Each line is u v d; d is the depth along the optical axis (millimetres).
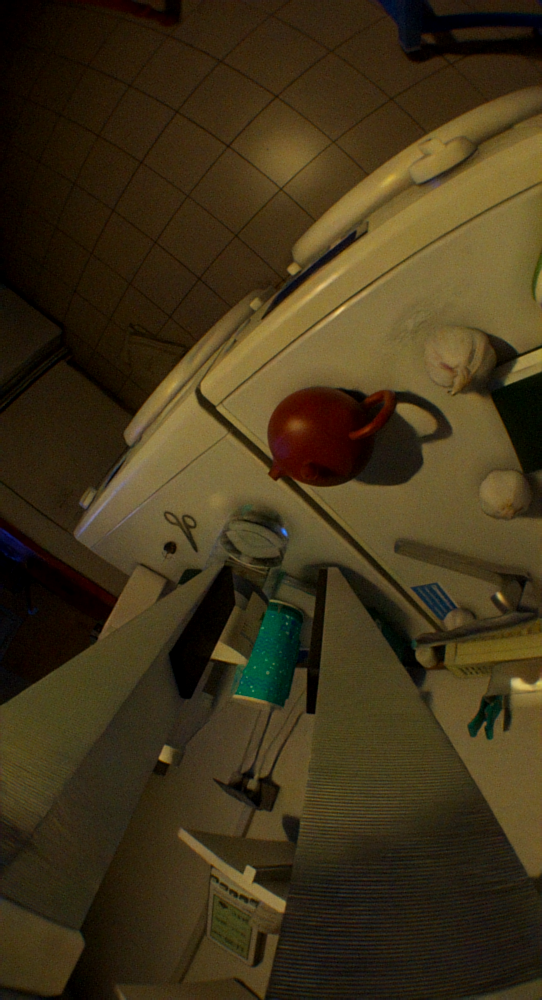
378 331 229
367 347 243
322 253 265
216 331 549
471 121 135
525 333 182
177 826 840
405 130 453
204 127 559
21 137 550
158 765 1039
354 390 278
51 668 1510
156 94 467
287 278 913
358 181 613
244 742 903
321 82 394
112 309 1159
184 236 869
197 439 388
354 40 258
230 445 380
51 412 1267
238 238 843
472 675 546
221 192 728
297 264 445
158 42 303
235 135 572
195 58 361
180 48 328
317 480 289
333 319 234
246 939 312
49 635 1548
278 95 450
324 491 390
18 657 1419
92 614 1645
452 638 335
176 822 854
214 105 496
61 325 1261
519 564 365
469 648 524
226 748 936
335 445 257
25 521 1124
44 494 1190
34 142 578
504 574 373
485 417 248
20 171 674
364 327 230
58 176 706
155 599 735
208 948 470
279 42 301
